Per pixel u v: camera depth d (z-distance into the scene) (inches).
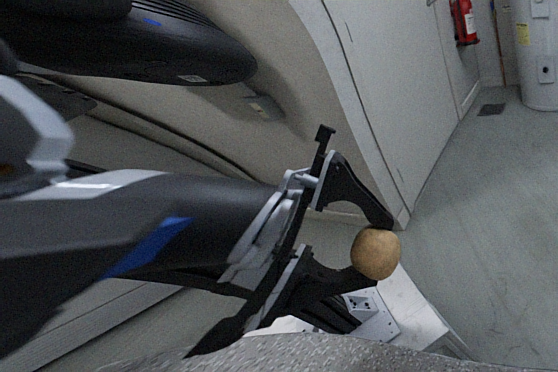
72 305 48.68
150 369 11.23
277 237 7.20
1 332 4.45
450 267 54.31
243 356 10.73
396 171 60.19
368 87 50.33
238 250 6.75
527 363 38.91
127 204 5.26
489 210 65.41
